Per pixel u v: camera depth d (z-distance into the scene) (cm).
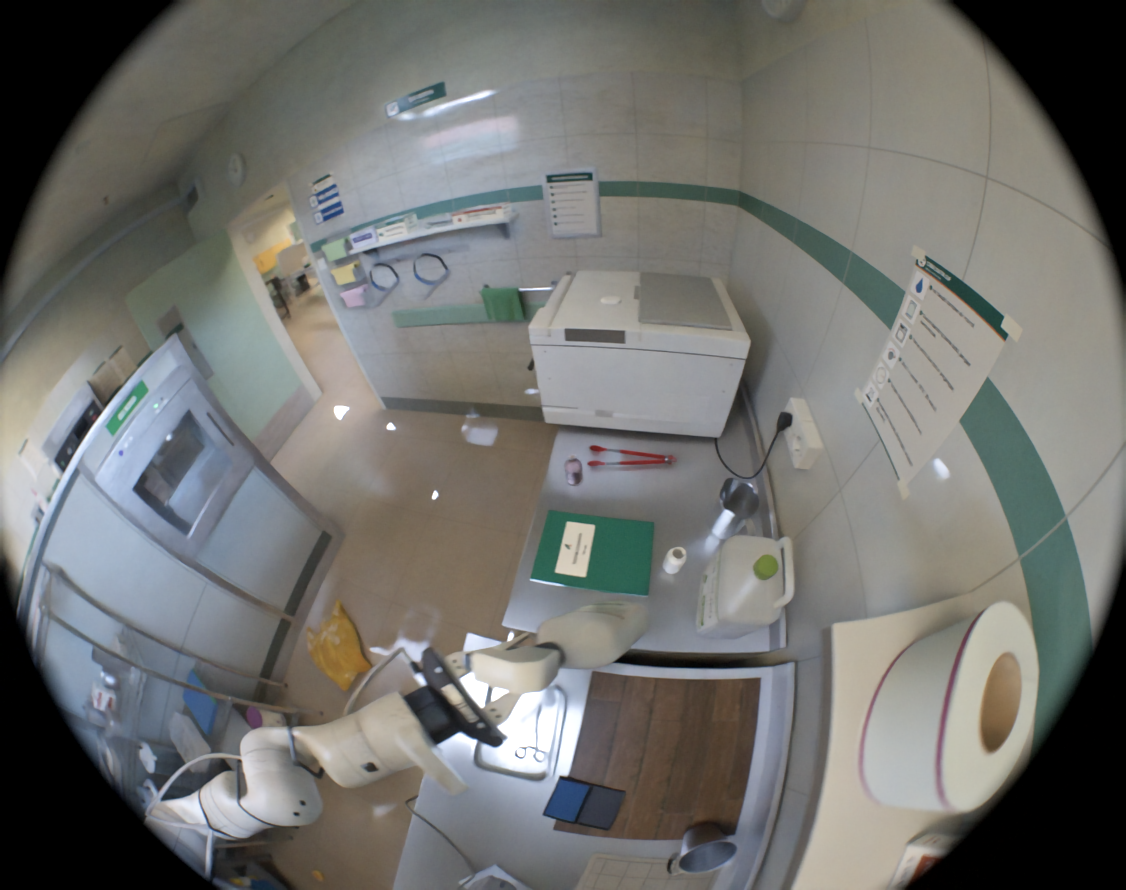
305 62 62.9
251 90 64.3
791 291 72.9
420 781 81.9
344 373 328.0
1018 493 9.6
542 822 33.3
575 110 95.5
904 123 15.0
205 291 145.5
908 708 7.6
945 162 11.7
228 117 73.3
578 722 51.2
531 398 225.8
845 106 26.2
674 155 102.5
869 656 14.9
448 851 25.2
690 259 136.0
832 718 12.7
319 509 198.6
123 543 40.9
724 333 78.1
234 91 54.4
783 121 52.5
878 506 36.5
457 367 218.3
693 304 87.6
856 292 43.3
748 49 50.5
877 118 20.1
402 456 229.2
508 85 88.9
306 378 280.5
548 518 89.7
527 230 142.2
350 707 18.8
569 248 145.6
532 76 84.9
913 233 24.1
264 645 105.0
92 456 30.7
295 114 88.8
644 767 41.6
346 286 181.7
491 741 20.2
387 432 249.4
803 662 44.4
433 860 22.3
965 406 19.3
